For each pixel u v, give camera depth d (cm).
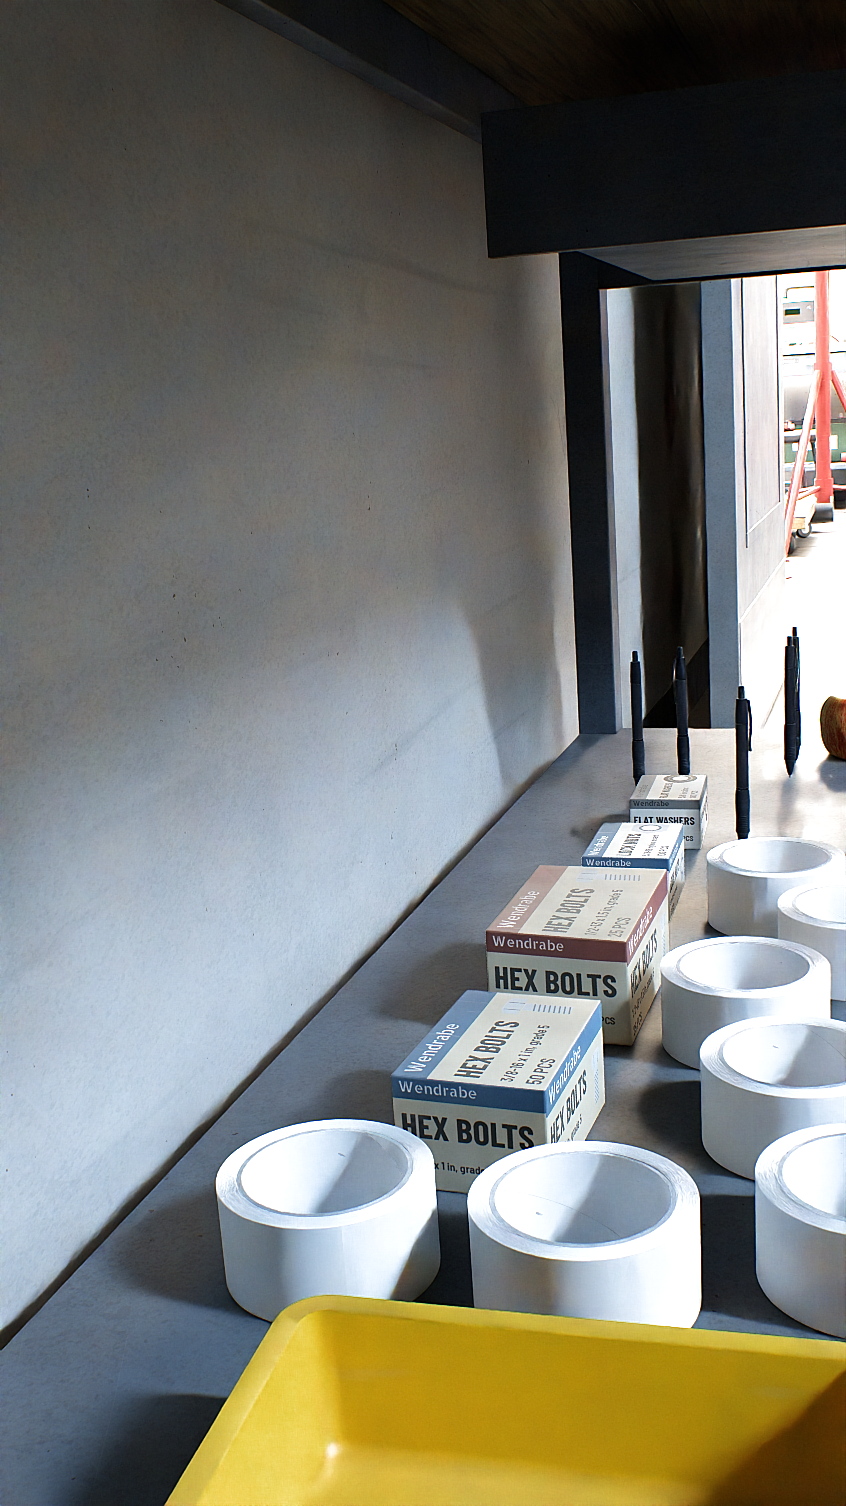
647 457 240.3
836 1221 60.9
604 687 173.5
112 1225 80.0
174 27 85.2
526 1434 53.9
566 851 130.3
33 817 72.4
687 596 284.7
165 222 84.6
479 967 104.7
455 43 113.7
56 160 73.6
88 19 76.3
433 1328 54.3
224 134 91.7
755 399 247.7
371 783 118.1
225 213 91.9
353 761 114.2
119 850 80.4
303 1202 72.1
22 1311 71.8
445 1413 54.6
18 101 70.4
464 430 141.7
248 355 95.4
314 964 107.1
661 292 252.6
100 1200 78.7
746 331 233.6
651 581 244.9
